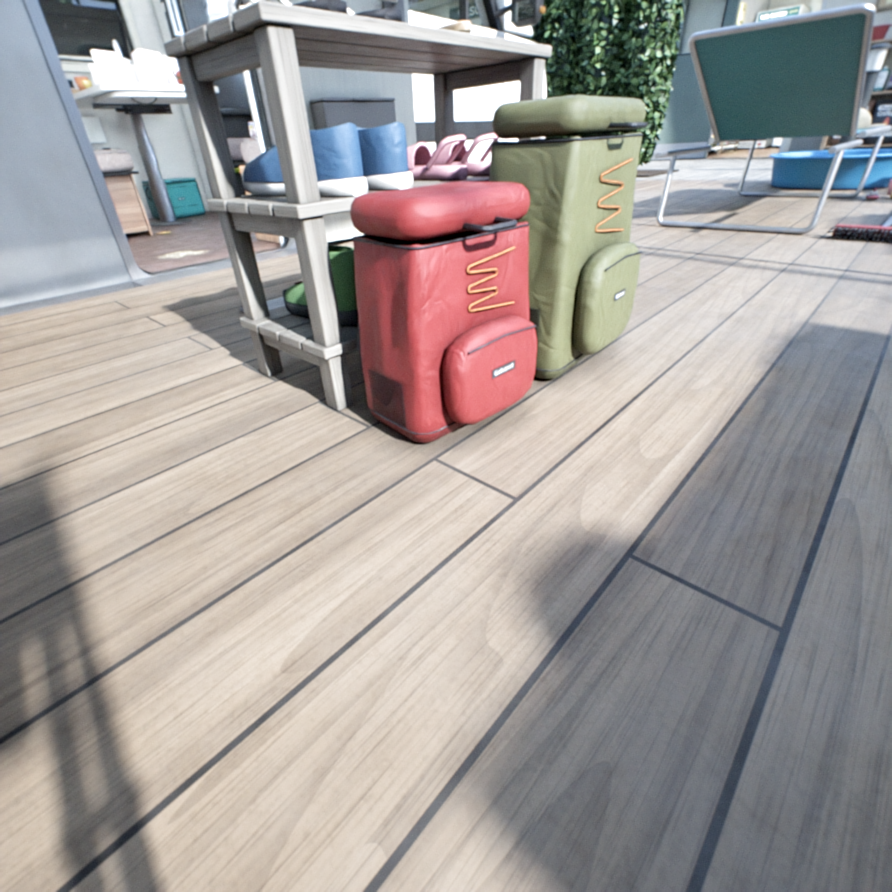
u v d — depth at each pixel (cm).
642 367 91.3
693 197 308.9
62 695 40.8
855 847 29.7
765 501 57.2
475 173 95.9
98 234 168.7
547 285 78.4
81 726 38.5
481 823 31.7
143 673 42.2
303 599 48.3
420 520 57.5
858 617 43.3
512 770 34.2
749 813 31.4
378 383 71.6
